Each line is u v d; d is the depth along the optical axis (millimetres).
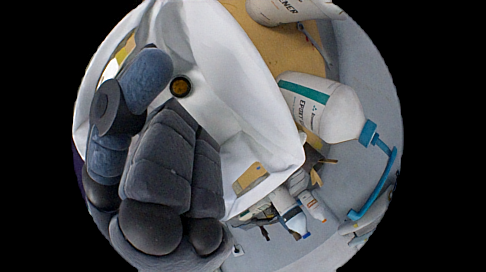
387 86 111
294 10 80
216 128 223
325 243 495
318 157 302
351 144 361
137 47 54
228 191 178
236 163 191
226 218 158
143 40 51
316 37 194
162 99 162
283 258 542
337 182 525
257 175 377
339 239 453
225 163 206
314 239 562
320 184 315
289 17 102
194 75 164
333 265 277
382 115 177
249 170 349
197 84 173
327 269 277
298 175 490
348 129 116
